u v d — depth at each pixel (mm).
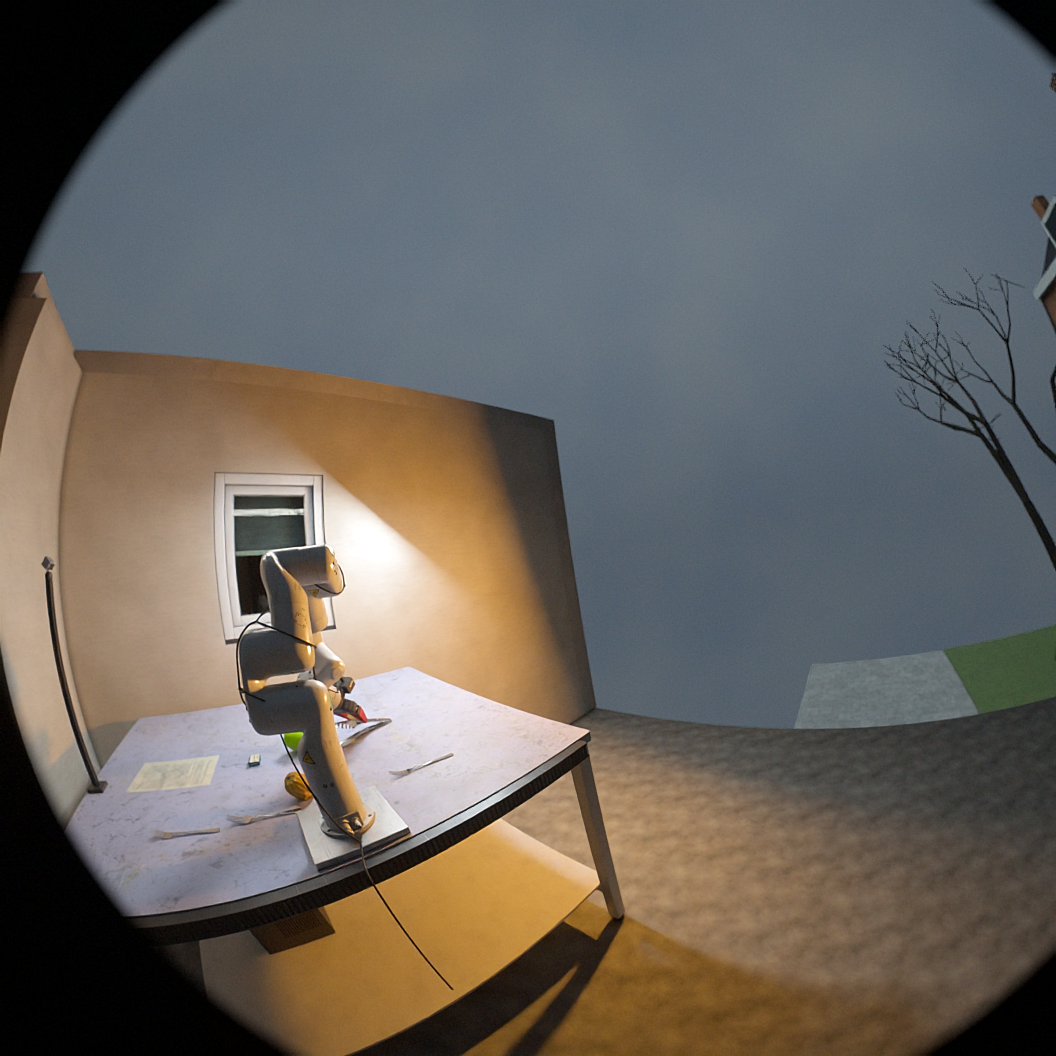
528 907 699
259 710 373
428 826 479
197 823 237
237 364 1141
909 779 1036
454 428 2277
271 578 496
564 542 2956
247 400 1197
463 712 1062
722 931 643
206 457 1012
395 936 477
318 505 1497
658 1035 270
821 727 5450
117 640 505
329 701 481
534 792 666
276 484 1323
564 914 672
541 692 2436
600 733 2388
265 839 303
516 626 2399
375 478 1780
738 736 1995
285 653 452
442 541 2074
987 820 547
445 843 464
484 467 2435
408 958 406
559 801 1601
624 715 2641
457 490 2226
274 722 384
